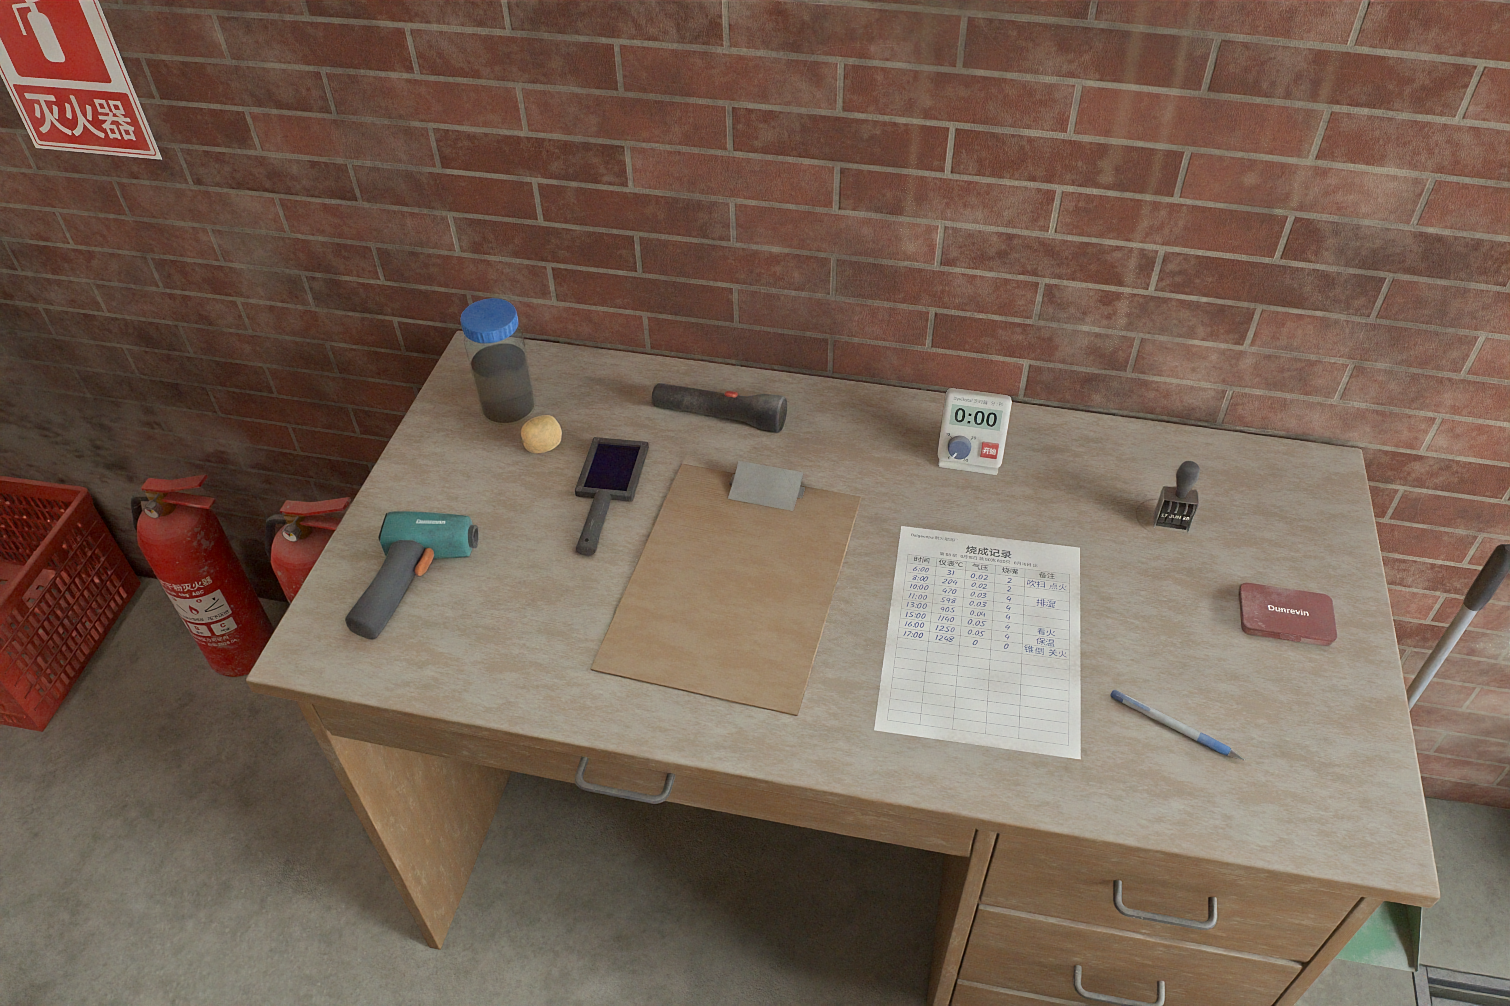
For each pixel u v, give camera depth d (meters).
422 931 1.773
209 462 2.020
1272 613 1.269
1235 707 1.207
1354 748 1.171
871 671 1.247
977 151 1.301
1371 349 1.370
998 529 1.380
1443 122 1.164
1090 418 1.506
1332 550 1.349
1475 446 1.435
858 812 1.229
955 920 1.363
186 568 1.952
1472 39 1.101
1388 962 1.771
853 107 1.296
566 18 1.292
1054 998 1.474
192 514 1.938
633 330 1.598
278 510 2.077
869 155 1.334
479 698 1.231
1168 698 1.216
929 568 1.341
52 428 2.050
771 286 1.496
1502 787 1.901
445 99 1.399
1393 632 1.268
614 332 1.608
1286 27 1.133
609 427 1.510
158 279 1.724
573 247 1.518
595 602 1.316
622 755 1.188
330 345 1.746
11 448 2.123
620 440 1.479
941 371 1.535
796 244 1.442
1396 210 1.242
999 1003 1.507
